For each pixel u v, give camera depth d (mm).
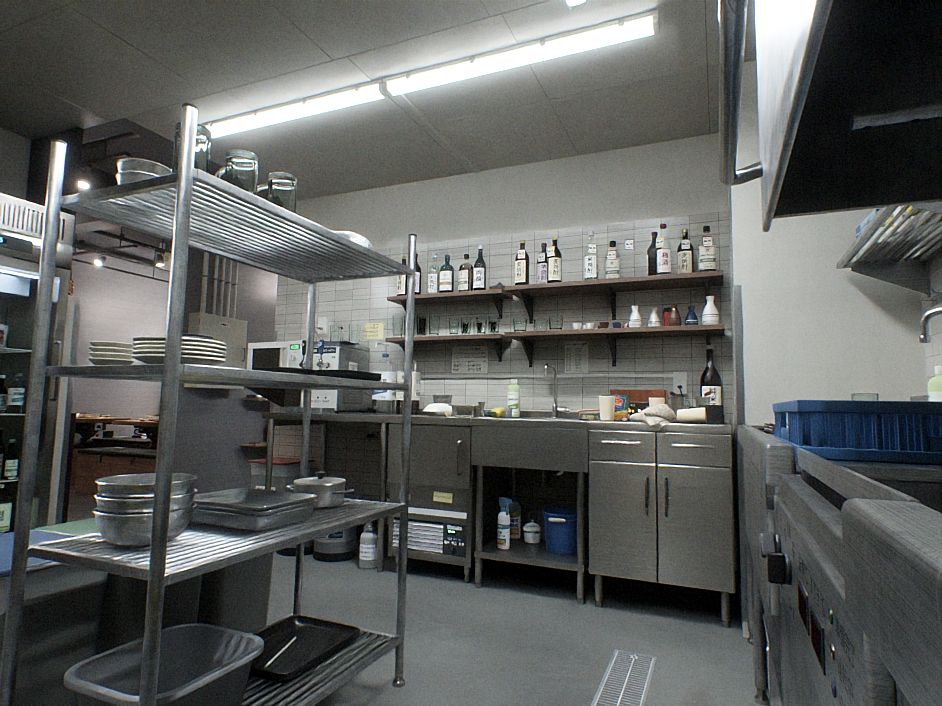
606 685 1869
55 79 2752
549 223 3493
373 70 2623
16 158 3326
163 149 4397
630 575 2529
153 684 1042
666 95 2783
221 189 1210
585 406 3295
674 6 2171
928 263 2087
